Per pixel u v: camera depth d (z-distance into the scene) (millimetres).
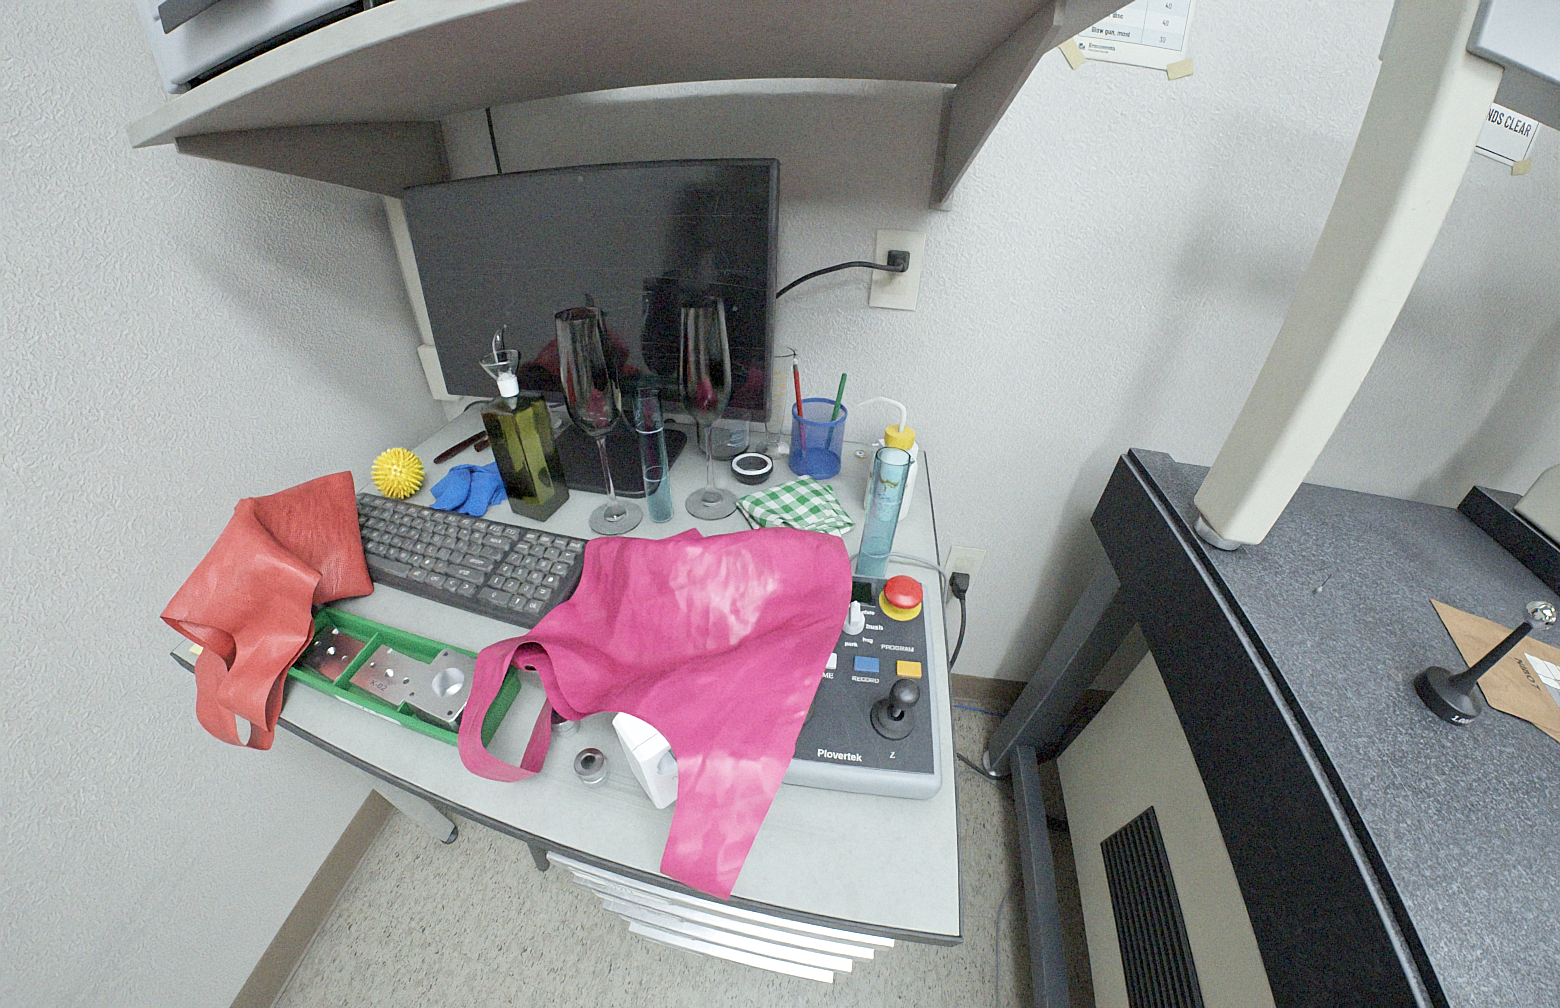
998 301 678
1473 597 387
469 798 359
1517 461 535
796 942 370
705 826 293
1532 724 254
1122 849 616
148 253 440
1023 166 570
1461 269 442
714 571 466
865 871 324
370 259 785
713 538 479
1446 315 480
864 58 419
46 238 329
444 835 877
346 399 790
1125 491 636
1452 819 218
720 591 465
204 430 553
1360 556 462
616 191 538
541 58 380
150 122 312
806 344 786
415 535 597
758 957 559
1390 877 197
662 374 649
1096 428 747
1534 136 320
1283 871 273
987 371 741
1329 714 298
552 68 428
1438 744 265
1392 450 611
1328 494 572
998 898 827
